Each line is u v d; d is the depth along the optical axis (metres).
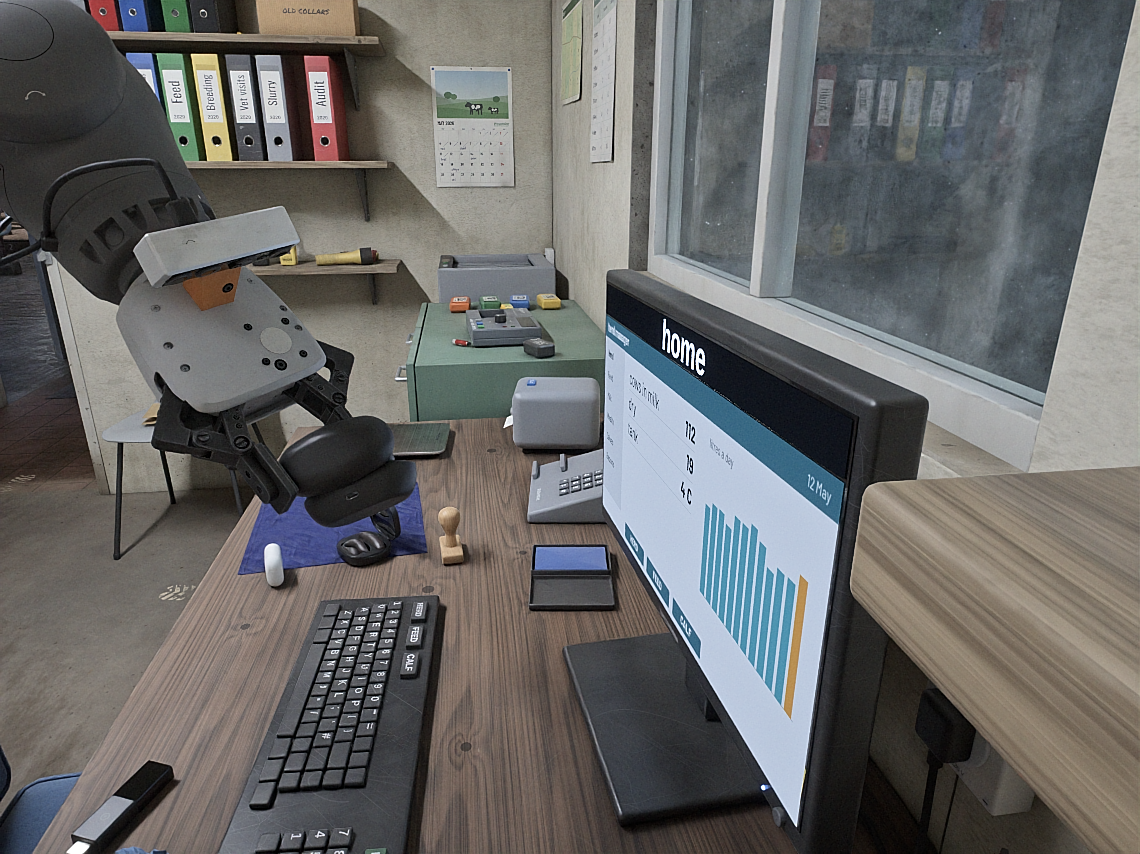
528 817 0.622
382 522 1.077
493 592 0.953
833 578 0.406
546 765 0.676
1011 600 0.090
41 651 2.011
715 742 0.684
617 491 0.848
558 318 2.097
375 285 2.851
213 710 0.746
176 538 2.627
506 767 0.674
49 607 2.213
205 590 0.959
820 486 0.411
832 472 0.399
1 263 0.466
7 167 0.445
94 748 1.672
